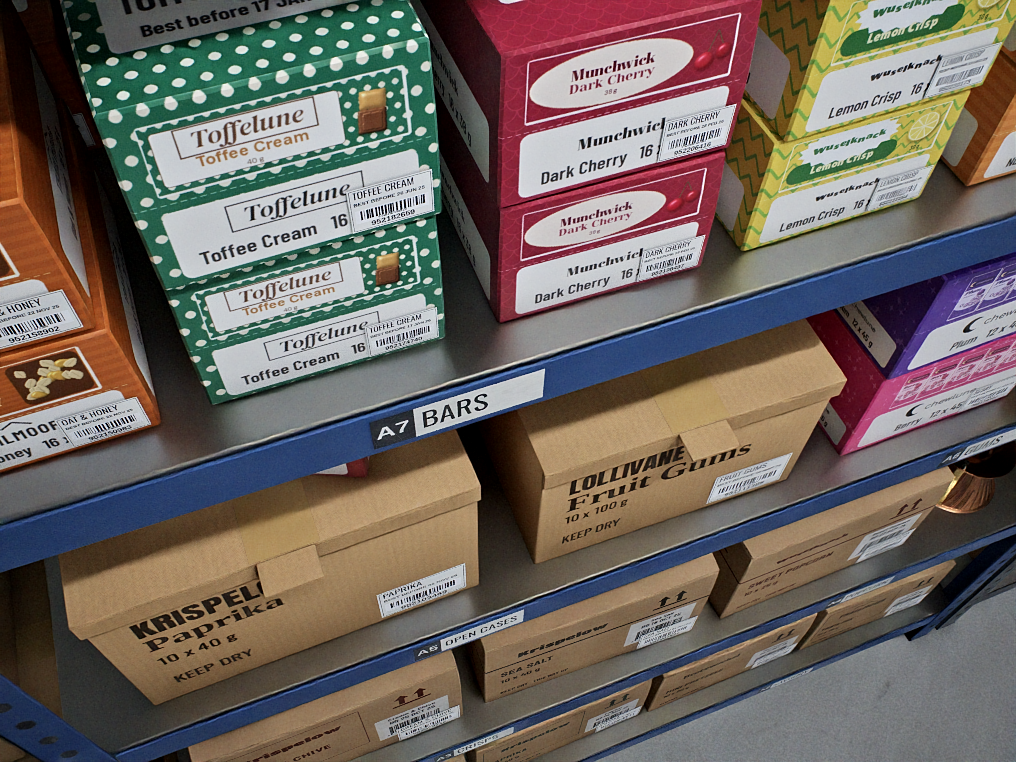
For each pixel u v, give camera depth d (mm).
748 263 558
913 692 1665
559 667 1123
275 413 492
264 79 351
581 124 431
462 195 521
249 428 486
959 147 592
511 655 1023
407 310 490
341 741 1025
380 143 395
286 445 488
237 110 357
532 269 500
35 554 482
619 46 404
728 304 544
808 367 749
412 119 391
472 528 725
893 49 468
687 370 745
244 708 761
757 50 490
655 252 525
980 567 1522
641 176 474
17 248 372
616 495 774
